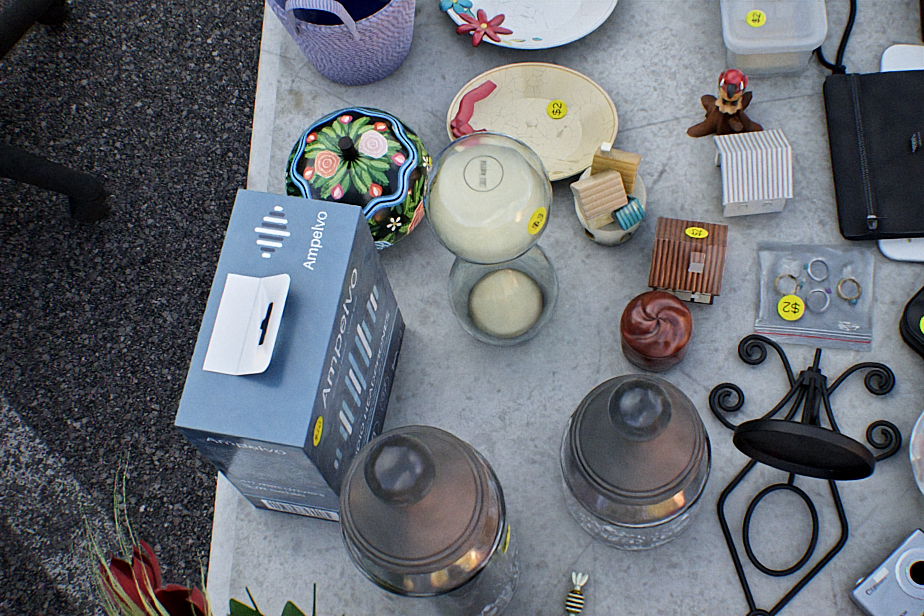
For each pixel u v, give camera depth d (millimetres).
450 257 1268
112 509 1984
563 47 1333
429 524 910
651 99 1305
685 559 1154
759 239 1247
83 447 2020
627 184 1198
